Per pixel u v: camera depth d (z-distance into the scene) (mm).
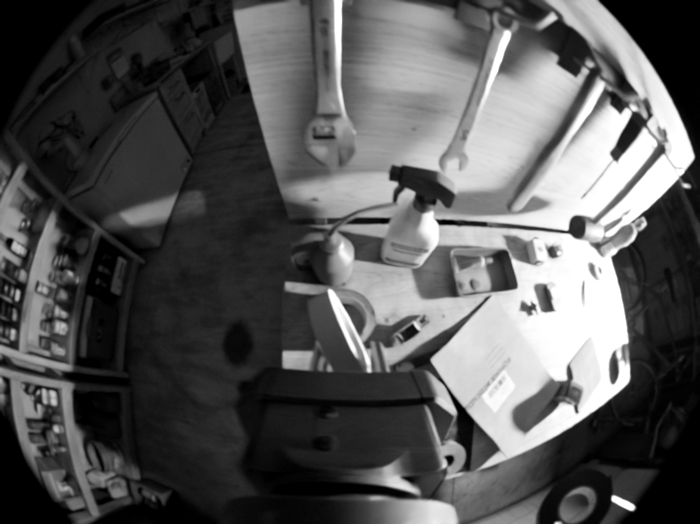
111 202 919
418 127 272
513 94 196
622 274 1095
